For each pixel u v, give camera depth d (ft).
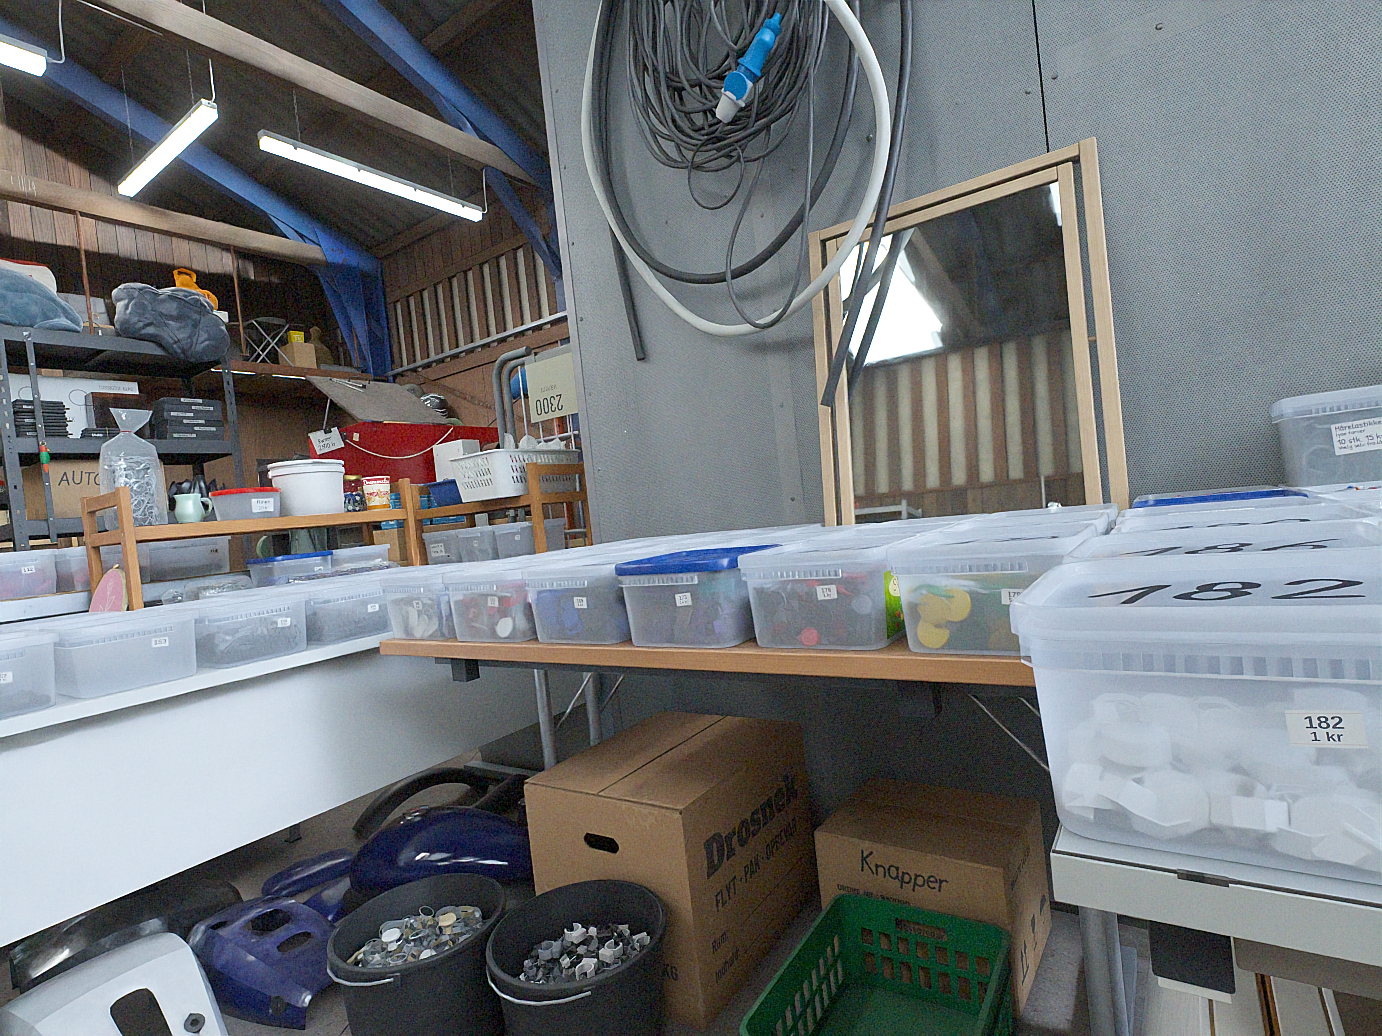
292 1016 4.527
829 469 5.251
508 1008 3.574
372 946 4.118
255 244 21.122
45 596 6.003
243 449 23.890
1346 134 3.759
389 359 24.305
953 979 4.034
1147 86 4.228
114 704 3.871
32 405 7.975
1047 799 4.842
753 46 4.886
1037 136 4.574
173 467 22.179
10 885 3.670
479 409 22.143
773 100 5.130
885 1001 4.165
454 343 22.599
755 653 2.861
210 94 18.930
